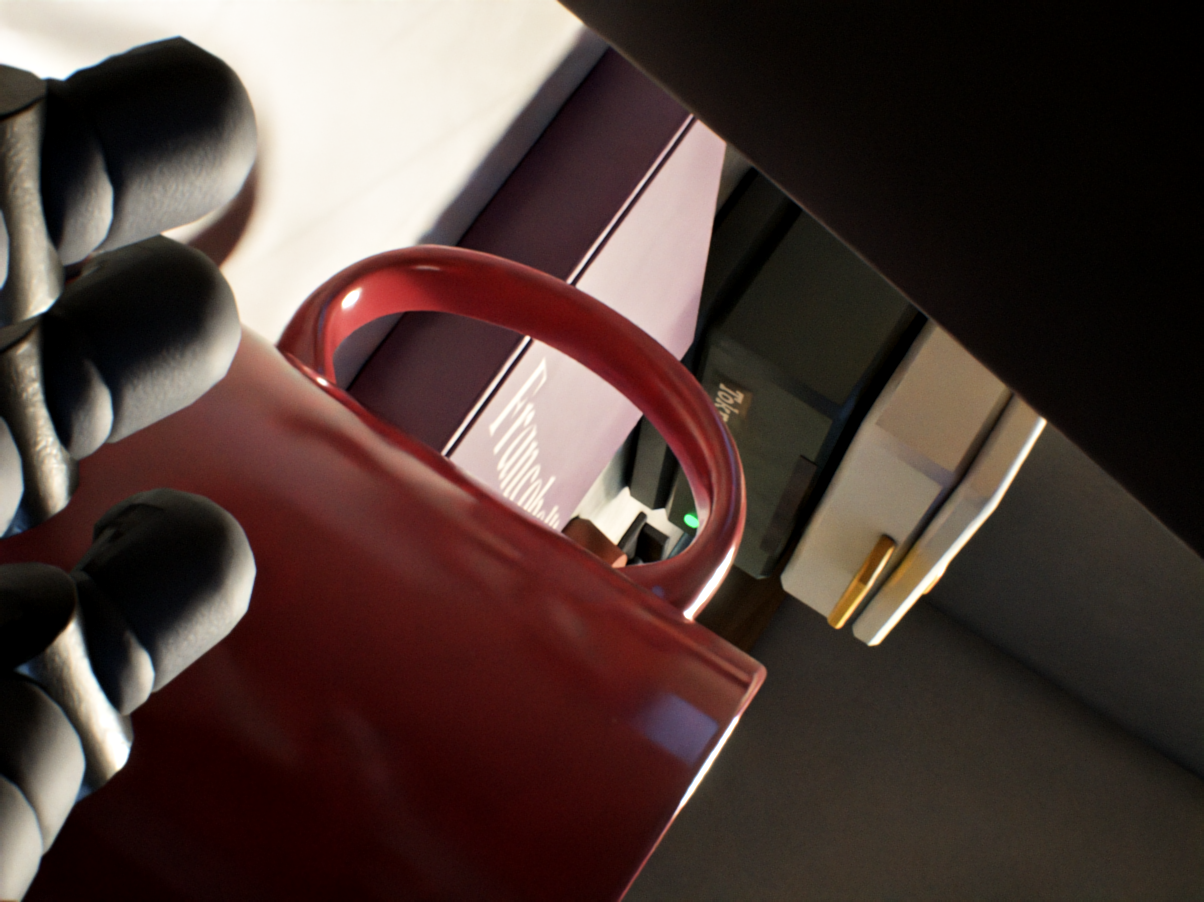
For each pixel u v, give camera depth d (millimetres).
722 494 225
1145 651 1421
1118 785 1590
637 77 330
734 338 522
